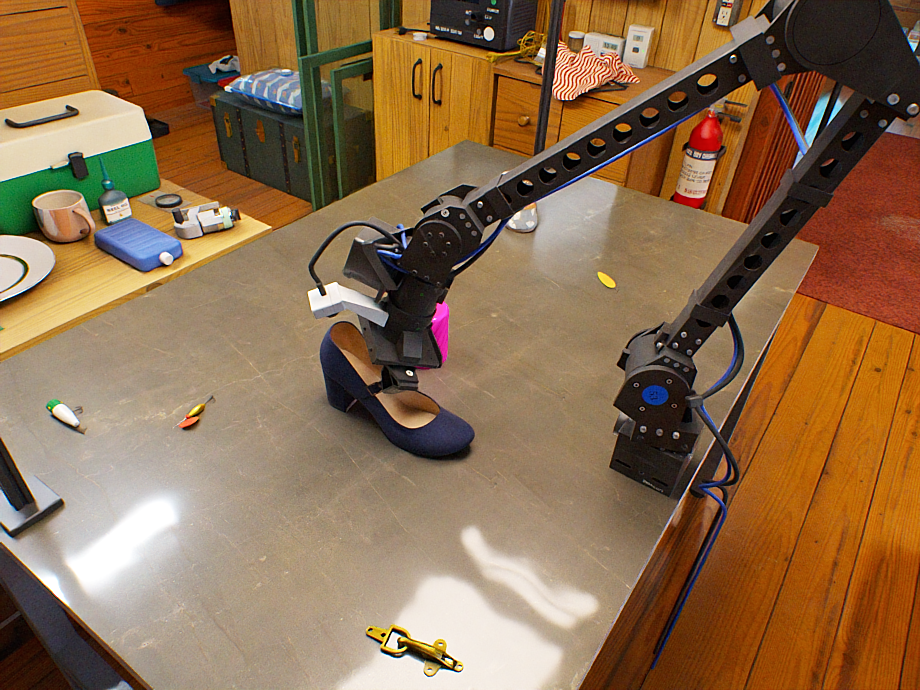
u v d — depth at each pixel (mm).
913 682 1456
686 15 2178
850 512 1827
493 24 2279
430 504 797
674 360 724
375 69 2552
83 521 753
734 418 1643
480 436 892
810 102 2833
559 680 638
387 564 729
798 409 2157
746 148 2365
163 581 699
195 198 1482
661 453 796
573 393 971
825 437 2059
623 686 1417
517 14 2294
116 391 925
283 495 797
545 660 653
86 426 856
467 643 662
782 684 1438
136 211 1419
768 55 527
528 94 2190
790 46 514
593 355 1046
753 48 527
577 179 689
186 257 1281
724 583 1629
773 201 632
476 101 2358
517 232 1360
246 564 720
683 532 1745
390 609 687
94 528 746
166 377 954
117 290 1181
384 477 827
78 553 720
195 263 1271
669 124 595
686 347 732
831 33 503
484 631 673
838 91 3004
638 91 2064
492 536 765
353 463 842
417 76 2454
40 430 860
